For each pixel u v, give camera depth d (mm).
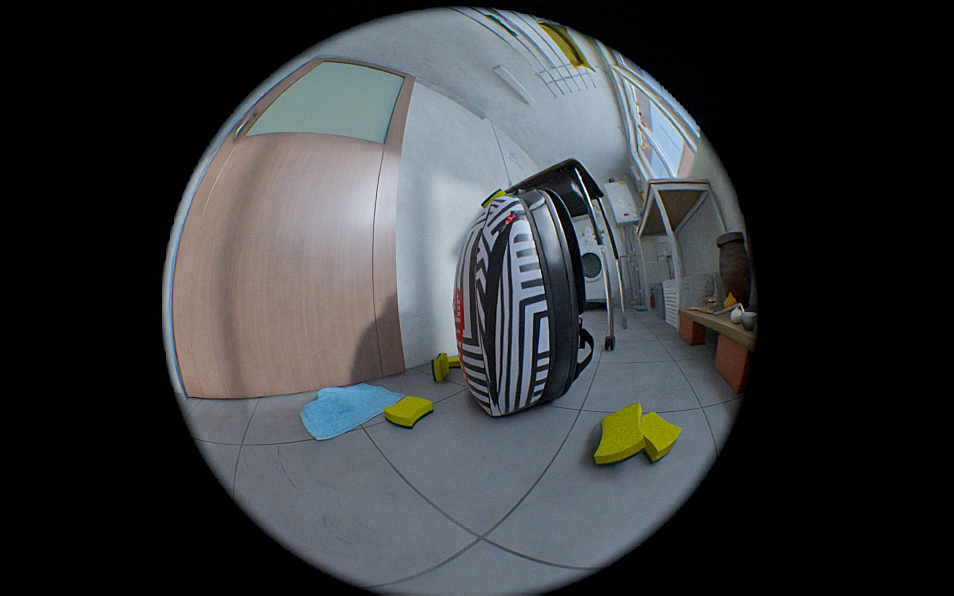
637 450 96
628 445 108
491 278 299
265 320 321
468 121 1100
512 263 279
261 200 268
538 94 855
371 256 577
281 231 348
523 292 267
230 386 185
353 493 121
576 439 207
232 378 199
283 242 359
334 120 387
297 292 402
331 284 481
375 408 375
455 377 587
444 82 795
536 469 171
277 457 118
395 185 631
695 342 265
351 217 519
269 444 135
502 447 236
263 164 225
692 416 78
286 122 217
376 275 589
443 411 375
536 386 273
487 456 219
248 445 93
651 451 88
